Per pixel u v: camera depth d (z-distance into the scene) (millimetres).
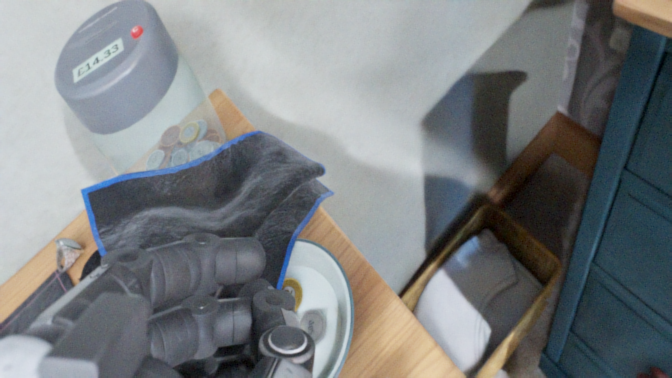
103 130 374
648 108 547
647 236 653
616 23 1095
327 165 814
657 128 548
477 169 1232
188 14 530
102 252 369
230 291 391
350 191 896
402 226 1101
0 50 431
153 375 132
